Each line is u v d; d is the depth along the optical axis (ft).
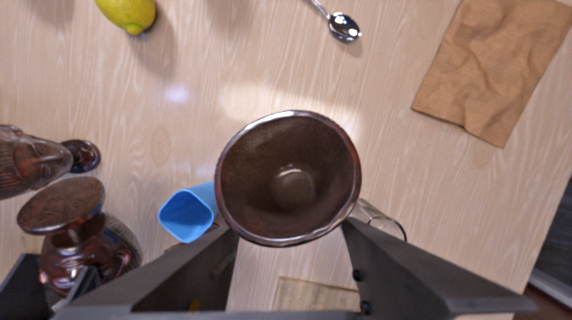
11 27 1.085
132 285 0.194
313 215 0.534
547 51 1.098
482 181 1.212
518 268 1.293
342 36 1.068
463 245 1.269
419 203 1.230
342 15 1.062
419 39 1.101
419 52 1.110
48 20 1.081
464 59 1.074
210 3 1.072
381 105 1.149
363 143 1.178
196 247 0.297
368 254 0.309
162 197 1.219
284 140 0.560
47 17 1.078
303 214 0.586
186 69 1.118
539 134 1.175
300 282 1.271
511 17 1.077
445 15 1.084
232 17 1.082
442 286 0.168
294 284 1.267
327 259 1.279
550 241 4.261
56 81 1.124
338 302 1.285
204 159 1.188
